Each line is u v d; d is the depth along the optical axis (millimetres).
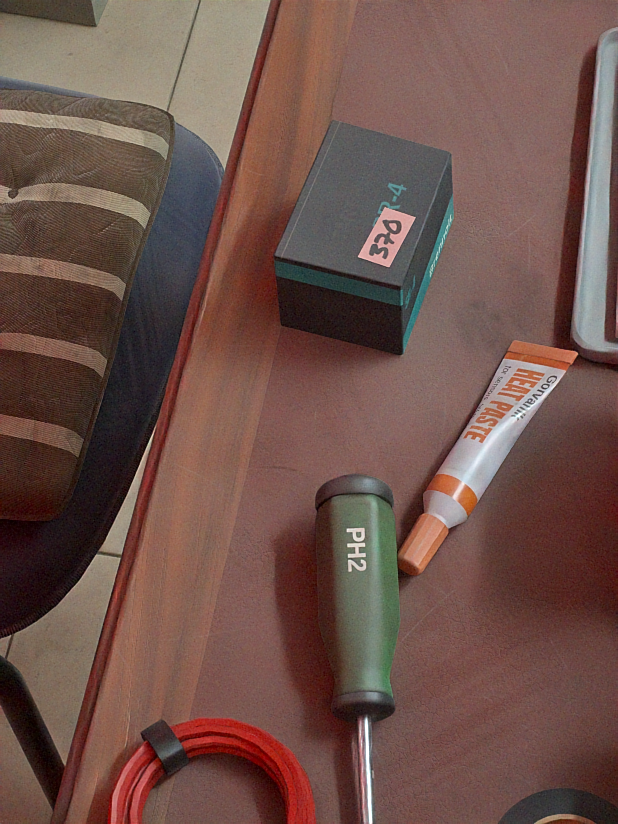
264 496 848
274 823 767
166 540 839
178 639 813
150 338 1309
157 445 880
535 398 850
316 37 994
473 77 974
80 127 1351
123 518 1789
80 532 1238
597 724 783
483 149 948
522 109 961
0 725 1682
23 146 1344
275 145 956
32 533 1227
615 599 813
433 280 907
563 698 790
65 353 1253
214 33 2113
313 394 876
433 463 853
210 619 817
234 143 975
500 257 912
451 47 986
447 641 806
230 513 845
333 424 867
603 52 972
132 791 763
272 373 883
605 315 888
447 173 884
